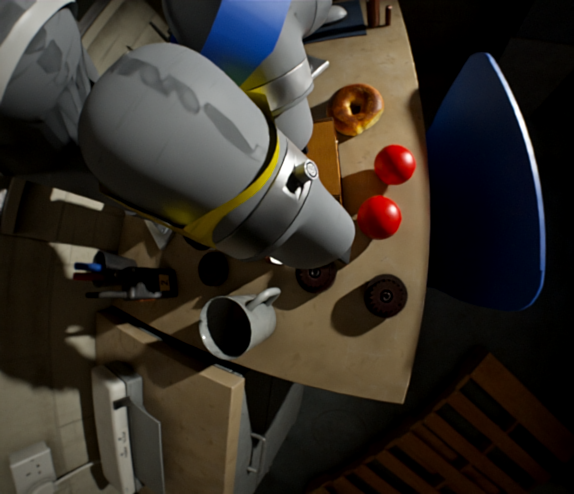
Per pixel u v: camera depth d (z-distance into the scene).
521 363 0.631
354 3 0.360
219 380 0.303
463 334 0.767
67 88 0.054
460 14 0.575
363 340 0.275
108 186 0.074
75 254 0.401
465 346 0.753
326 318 0.298
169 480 0.308
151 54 0.055
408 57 0.302
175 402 0.323
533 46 0.410
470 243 0.310
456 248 0.354
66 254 0.380
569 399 0.488
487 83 0.219
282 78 0.114
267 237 0.102
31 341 0.294
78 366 0.393
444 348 0.788
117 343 0.401
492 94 0.216
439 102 0.926
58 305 0.360
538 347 0.609
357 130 0.305
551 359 0.570
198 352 0.390
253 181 0.085
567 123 0.625
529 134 0.721
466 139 0.306
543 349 0.596
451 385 0.697
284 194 0.095
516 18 0.376
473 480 0.571
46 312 0.332
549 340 0.591
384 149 0.257
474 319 0.758
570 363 0.523
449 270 0.371
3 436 0.199
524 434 0.544
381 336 0.268
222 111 0.072
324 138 0.256
